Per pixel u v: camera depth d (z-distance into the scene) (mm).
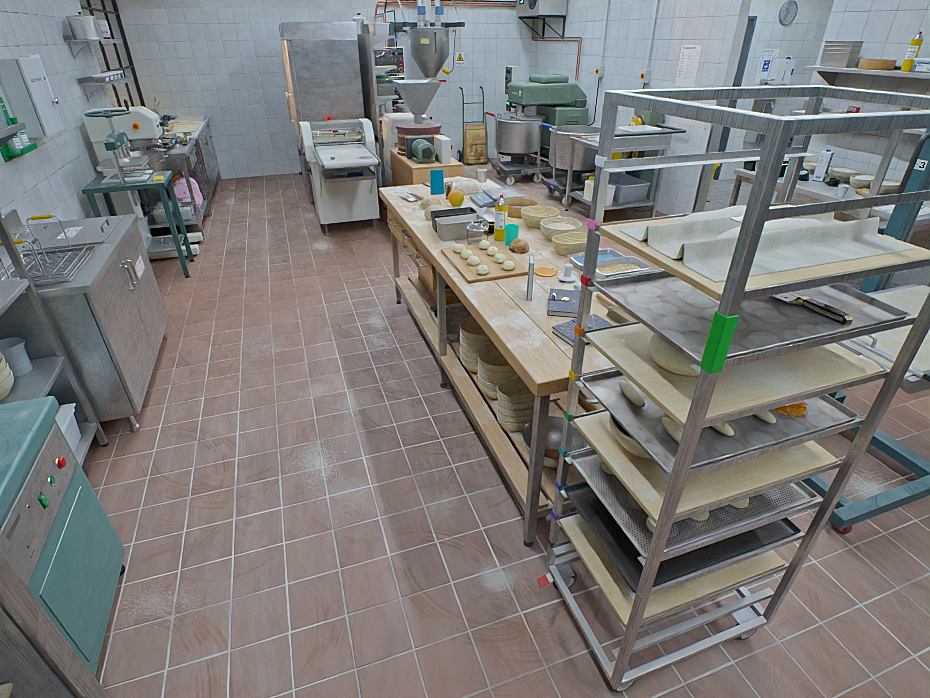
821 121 751
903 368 1189
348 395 3082
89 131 4332
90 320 2418
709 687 1686
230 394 3090
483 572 2063
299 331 3749
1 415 1591
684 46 5444
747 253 834
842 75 3989
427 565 2088
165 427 2828
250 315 3970
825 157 3884
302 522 2275
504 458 2293
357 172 4937
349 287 4404
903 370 1193
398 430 2806
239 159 7749
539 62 8366
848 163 4069
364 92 6282
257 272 4692
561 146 6190
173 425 2843
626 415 1343
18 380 2237
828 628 1851
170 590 1990
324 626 1870
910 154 3646
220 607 1932
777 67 6925
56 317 2362
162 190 4192
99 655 1695
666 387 1172
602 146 1148
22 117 3262
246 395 3081
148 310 3212
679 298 1264
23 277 2186
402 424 2850
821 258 1050
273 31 7101
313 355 3468
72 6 4662
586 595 1974
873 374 1224
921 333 1140
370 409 2965
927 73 3305
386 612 1917
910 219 2283
